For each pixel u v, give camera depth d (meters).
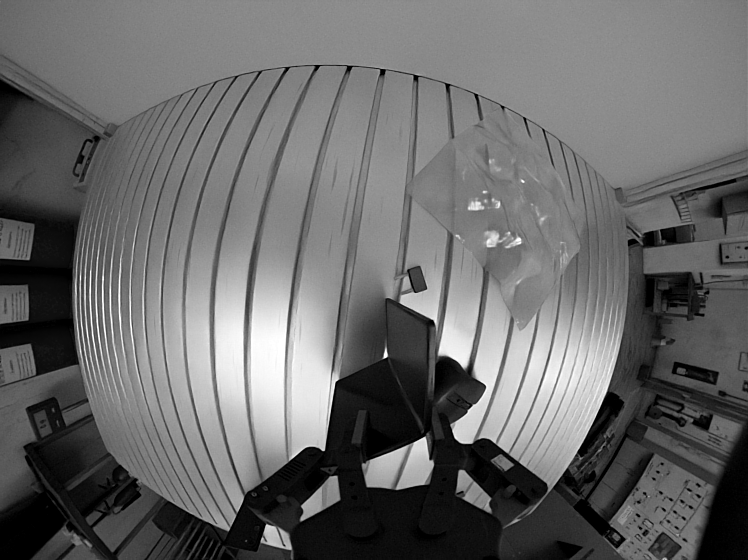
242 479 0.233
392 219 0.275
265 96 0.274
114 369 0.217
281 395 0.255
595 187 0.318
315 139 0.275
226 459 0.236
